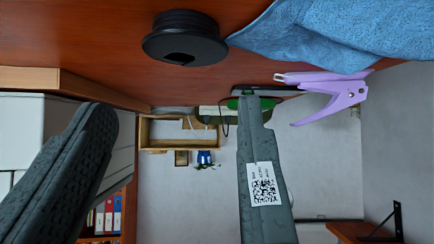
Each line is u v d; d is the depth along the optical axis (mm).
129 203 1849
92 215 1748
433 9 108
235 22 155
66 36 183
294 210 2196
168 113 2137
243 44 189
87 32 174
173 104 725
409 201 661
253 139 82
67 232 84
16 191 76
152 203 2087
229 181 2156
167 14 138
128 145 622
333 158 2253
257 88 384
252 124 88
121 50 214
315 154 2240
